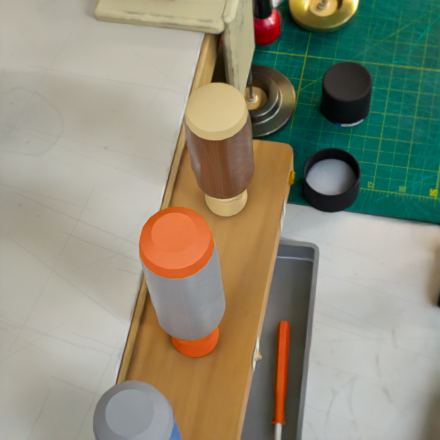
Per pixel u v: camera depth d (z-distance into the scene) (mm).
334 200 912
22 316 452
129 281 454
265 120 971
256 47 1019
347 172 931
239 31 522
